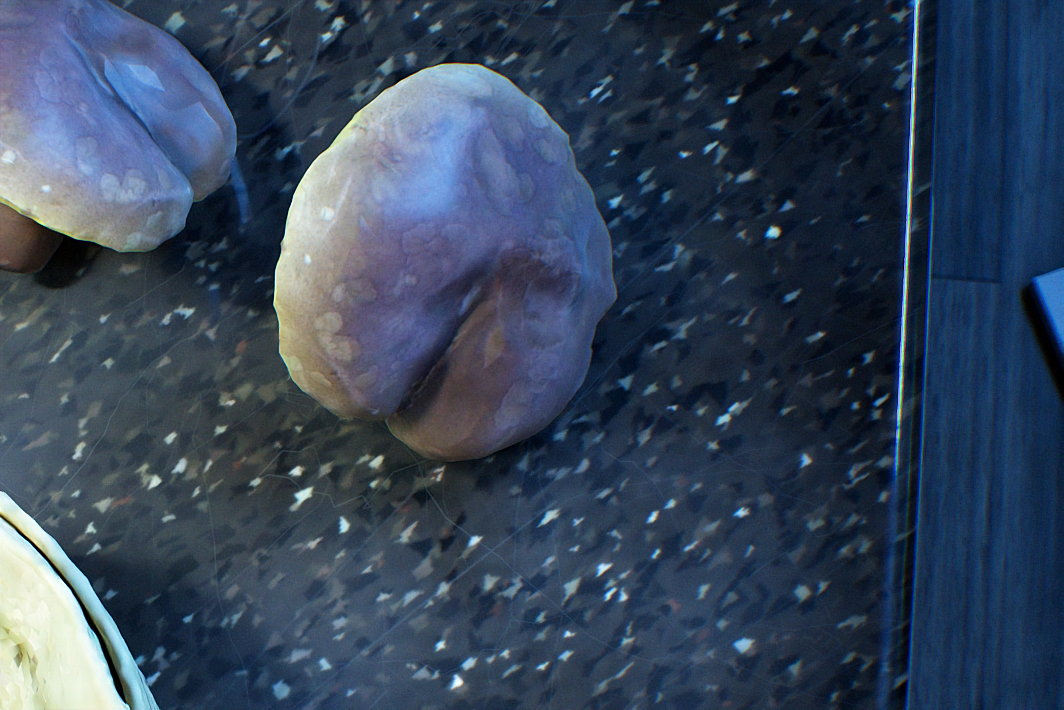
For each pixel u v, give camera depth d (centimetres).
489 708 43.5
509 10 46.1
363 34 46.2
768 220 44.8
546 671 43.5
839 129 45.0
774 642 43.2
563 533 44.0
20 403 45.4
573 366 43.1
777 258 44.6
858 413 43.9
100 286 45.7
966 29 140.2
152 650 44.3
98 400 45.3
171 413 45.1
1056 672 132.4
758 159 45.0
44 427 45.3
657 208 45.0
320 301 41.0
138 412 45.2
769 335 44.3
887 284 44.3
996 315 136.7
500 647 43.7
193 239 45.7
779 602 43.4
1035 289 135.7
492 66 45.9
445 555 44.1
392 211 40.8
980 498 134.7
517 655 43.6
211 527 44.6
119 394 45.3
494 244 41.5
